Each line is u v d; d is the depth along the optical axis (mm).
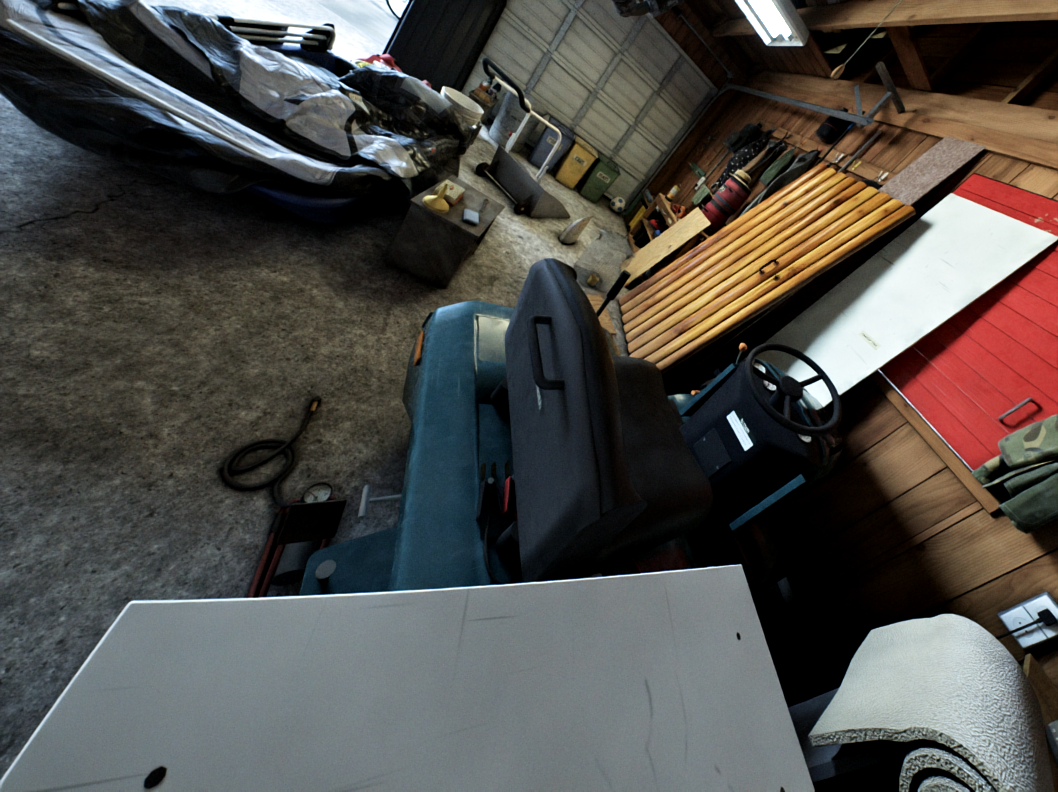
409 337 1327
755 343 2438
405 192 1562
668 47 3972
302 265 1240
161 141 917
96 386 712
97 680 103
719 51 4168
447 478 555
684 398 1729
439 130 1911
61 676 478
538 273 601
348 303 1257
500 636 182
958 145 1925
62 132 827
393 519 907
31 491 570
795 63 3455
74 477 614
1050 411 1240
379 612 160
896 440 1561
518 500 493
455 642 169
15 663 459
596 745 174
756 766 214
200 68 1144
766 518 1841
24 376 650
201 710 112
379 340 1237
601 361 448
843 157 2564
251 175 1033
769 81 4013
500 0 2992
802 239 2126
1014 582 1123
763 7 2599
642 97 4211
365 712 136
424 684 152
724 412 1257
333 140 1338
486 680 166
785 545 1379
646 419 801
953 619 679
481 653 172
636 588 250
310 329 1105
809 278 1922
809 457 1051
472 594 187
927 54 2534
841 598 1450
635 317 2513
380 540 713
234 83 1199
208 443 774
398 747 135
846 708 542
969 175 1833
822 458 1088
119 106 854
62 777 89
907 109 2340
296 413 928
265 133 1208
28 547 532
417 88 1807
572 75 3846
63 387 678
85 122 838
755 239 2352
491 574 489
